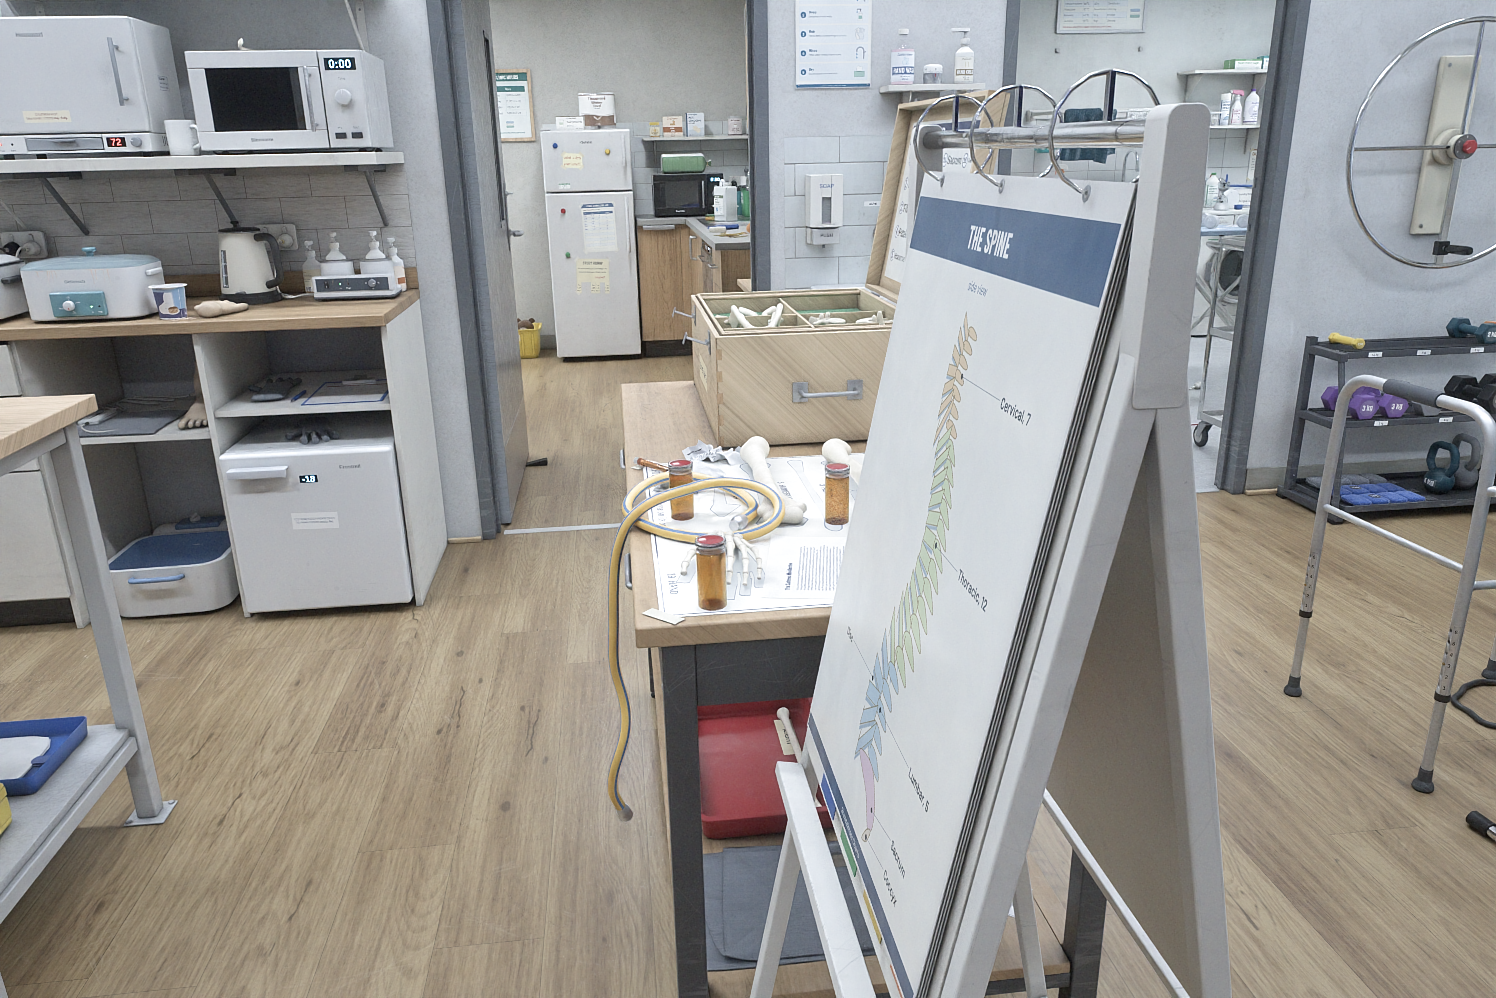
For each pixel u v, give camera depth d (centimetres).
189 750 248.6
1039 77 729.6
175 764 242.9
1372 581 327.9
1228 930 184.8
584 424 538.5
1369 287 390.6
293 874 204.7
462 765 240.0
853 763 98.3
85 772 200.3
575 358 711.7
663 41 694.0
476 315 361.2
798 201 356.4
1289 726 248.3
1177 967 84.8
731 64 703.4
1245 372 397.0
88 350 327.8
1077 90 735.4
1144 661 76.2
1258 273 385.5
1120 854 92.0
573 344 692.1
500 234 416.6
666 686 126.7
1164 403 60.3
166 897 199.1
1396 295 392.9
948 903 74.7
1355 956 178.3
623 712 159.8
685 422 211.0
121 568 326.6
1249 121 740.7
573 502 418.8
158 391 351.1
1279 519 382.9
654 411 220.4
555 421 545.8
